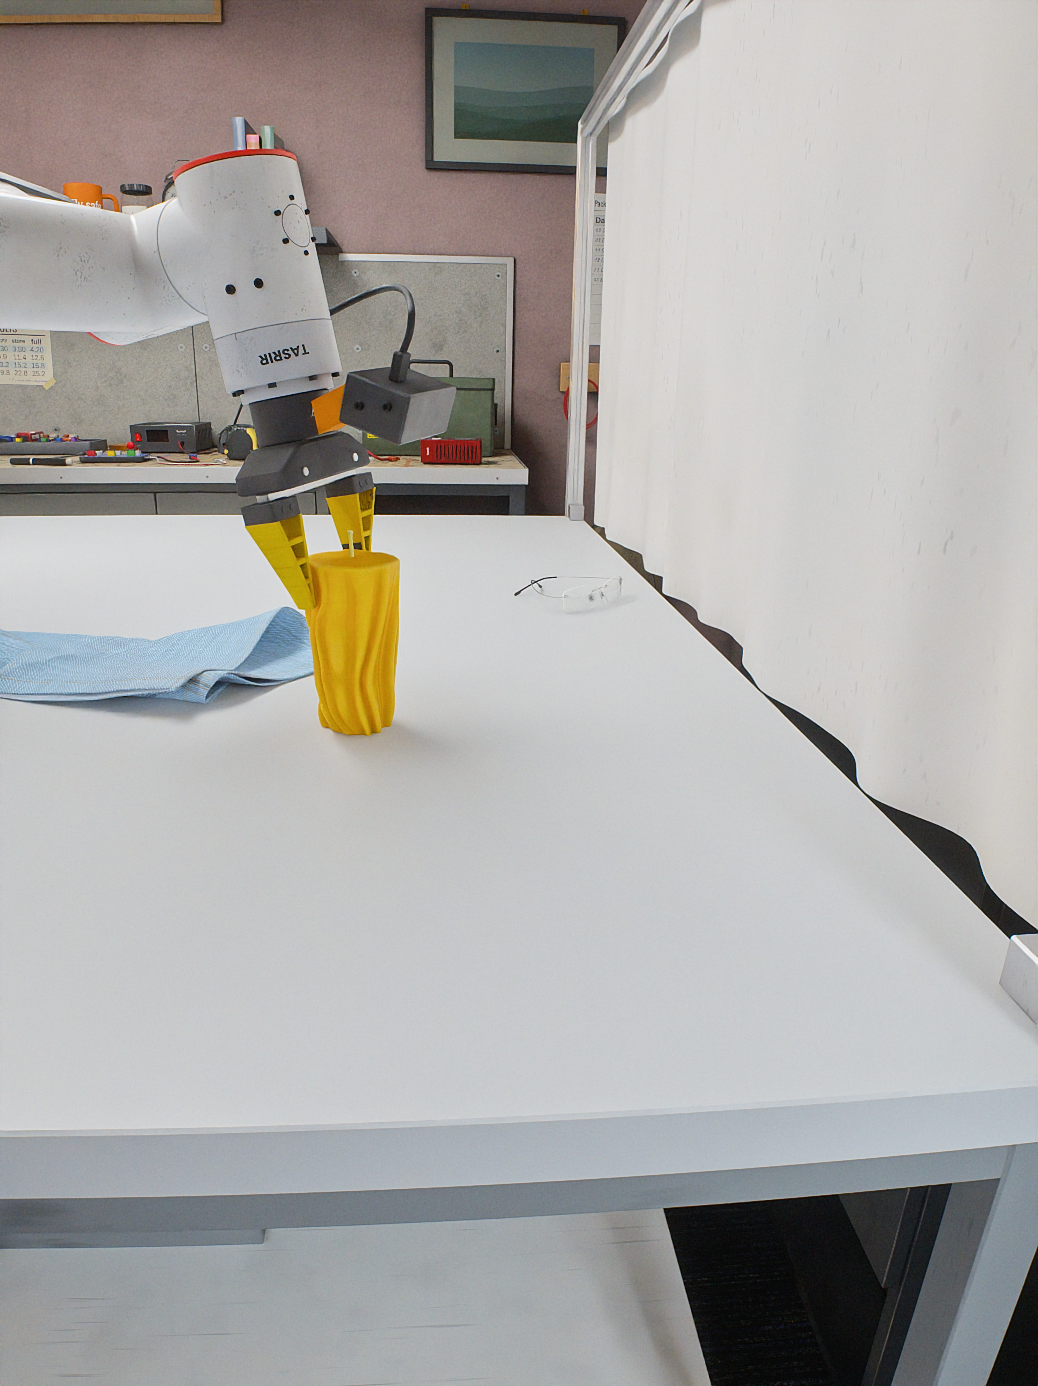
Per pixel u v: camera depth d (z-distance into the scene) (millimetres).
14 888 451
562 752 635
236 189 527
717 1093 330
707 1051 351
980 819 504
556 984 390
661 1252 899
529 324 2202
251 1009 370
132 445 1847
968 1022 368
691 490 1042
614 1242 909
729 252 882
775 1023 368
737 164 852
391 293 2147
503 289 2163
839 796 575
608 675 803
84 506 1777
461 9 1949
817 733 941
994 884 466
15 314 516
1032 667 435
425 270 2136
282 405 581
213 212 532
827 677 680
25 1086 323
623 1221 934
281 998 377
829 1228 1089
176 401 2192
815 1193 357
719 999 382
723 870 485
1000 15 430
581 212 1534
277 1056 344
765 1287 1093
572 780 591
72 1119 310
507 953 411
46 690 712
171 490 1780
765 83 786
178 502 1789
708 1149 330
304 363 568
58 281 521
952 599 507
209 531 1503
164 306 587
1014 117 432
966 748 515
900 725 547
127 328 599
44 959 396
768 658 757
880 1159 354
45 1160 307
